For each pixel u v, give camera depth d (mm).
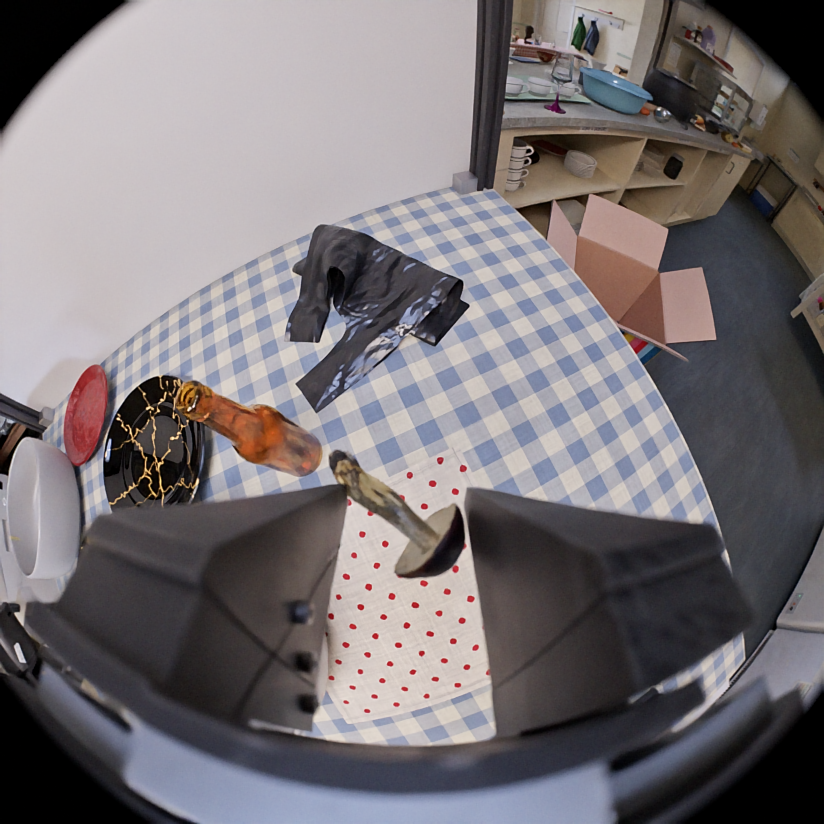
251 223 449
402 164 472
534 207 1523
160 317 499
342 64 259
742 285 1483
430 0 179
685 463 358
